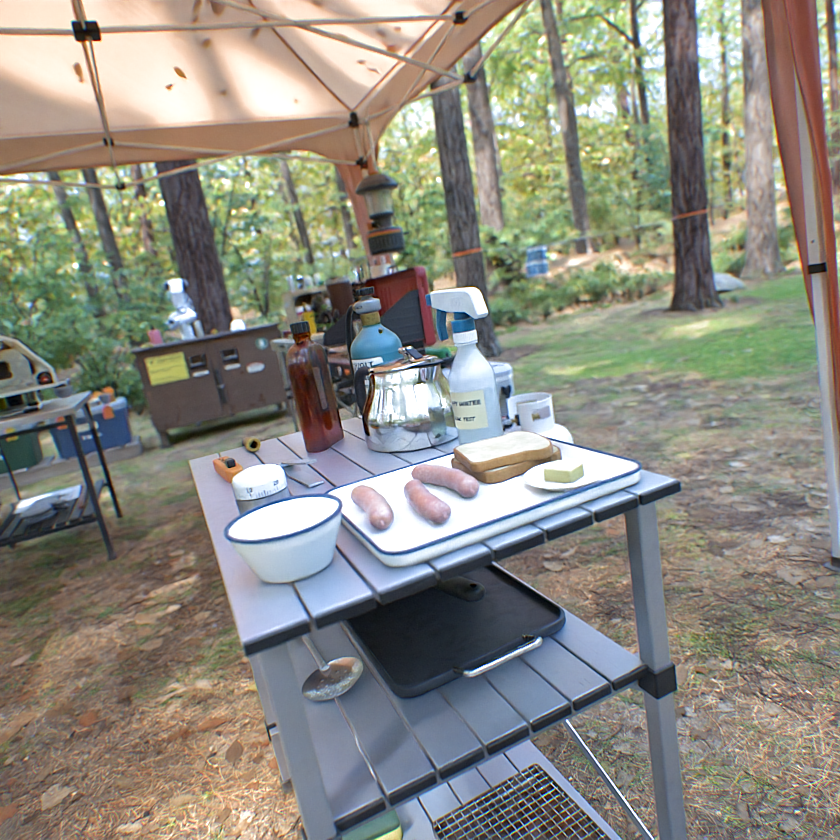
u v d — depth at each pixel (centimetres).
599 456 70.6
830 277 148.7
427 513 61.4
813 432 279.5
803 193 157.0
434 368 91.5
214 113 357.6
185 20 295.0
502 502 64.6
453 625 83.7
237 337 537.6
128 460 504.9
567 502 60.0
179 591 234.2
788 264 1321.0
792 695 128.3
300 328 100.0
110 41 292.5
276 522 62.1
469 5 263.8
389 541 59.9
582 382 484.0
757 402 343.1
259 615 50.5
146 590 240.7
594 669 70.9
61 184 339.7
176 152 363.3
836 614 151.1
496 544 55.6
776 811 103.9
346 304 308.9
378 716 69.3
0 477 477.4
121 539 307.9
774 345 490.2
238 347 539.2
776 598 162.3
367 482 76.6
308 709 72.7
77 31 208.4
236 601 53.8
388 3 271.0
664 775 72.5
